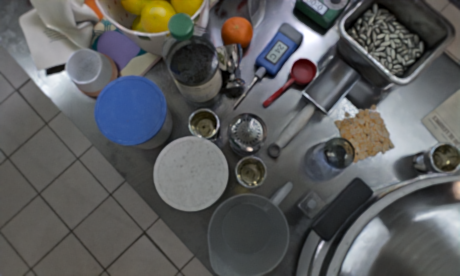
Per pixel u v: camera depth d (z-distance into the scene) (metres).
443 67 0.763
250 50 0.775
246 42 0.740
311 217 0.708
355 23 0.739
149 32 0.664
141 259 1.566
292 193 0.720
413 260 0.422
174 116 0.751
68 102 0.758
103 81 0.716
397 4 0.723
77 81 0.751
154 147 0.730
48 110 1.688
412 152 0.733
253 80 0.748
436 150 0.691
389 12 0.752
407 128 0.741
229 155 0.735
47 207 1.609
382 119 0.742
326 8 0.746
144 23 0.655
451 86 0.756
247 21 0.739
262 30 0.782
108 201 1.611
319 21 0.763
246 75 0.765
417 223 0.434
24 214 1.604
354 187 0.523
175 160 0.615
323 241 0.547
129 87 0.638
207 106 0.754
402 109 0.749
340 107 0.751
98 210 1.605
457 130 0.738
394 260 0.425
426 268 0.417
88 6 0.792
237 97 0.757
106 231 1.588
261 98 0.756
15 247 1.580
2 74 1.722
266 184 0.724
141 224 1.592
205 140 0.619
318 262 0.524
